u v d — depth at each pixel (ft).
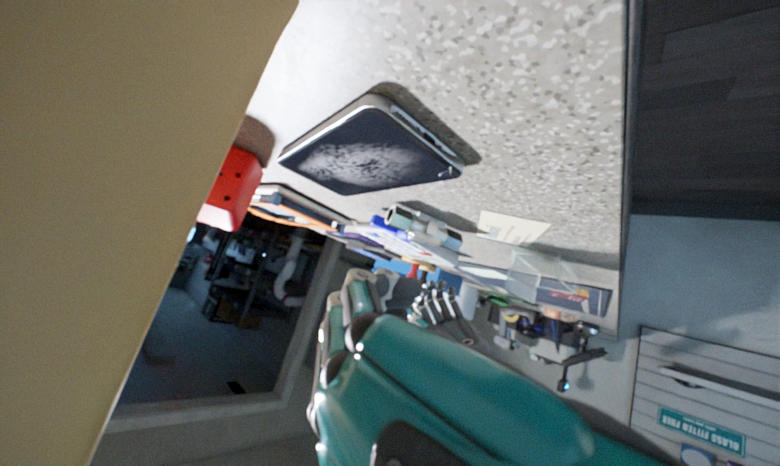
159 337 10.700
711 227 5.129
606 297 1.320
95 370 0.175
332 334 0.254
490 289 2.751
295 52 0.374
